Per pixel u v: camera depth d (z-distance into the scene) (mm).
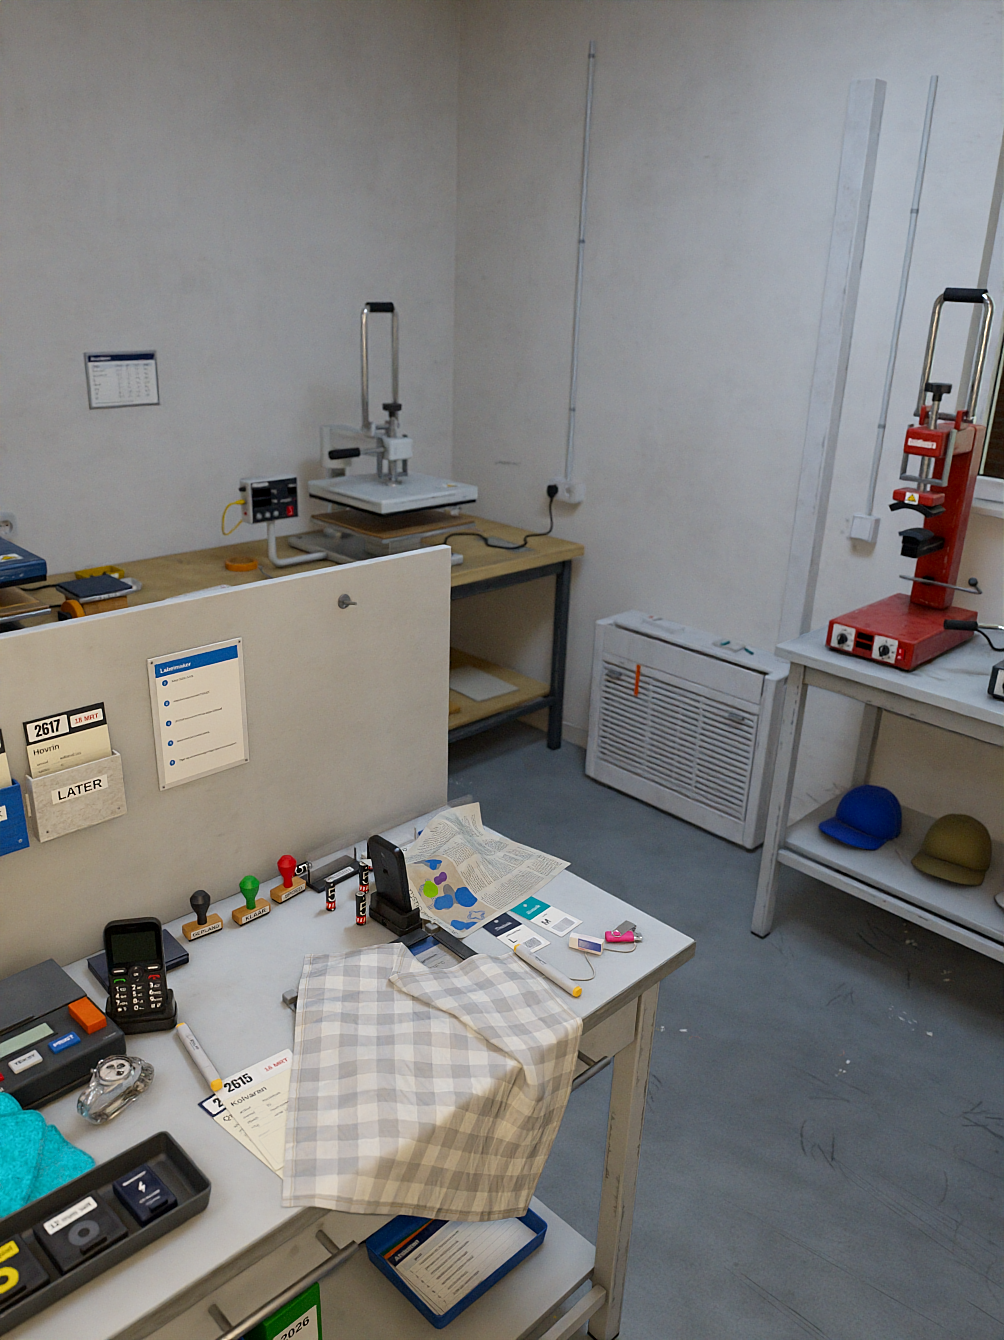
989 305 2242
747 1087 2286
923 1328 1749
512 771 3726
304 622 1450
